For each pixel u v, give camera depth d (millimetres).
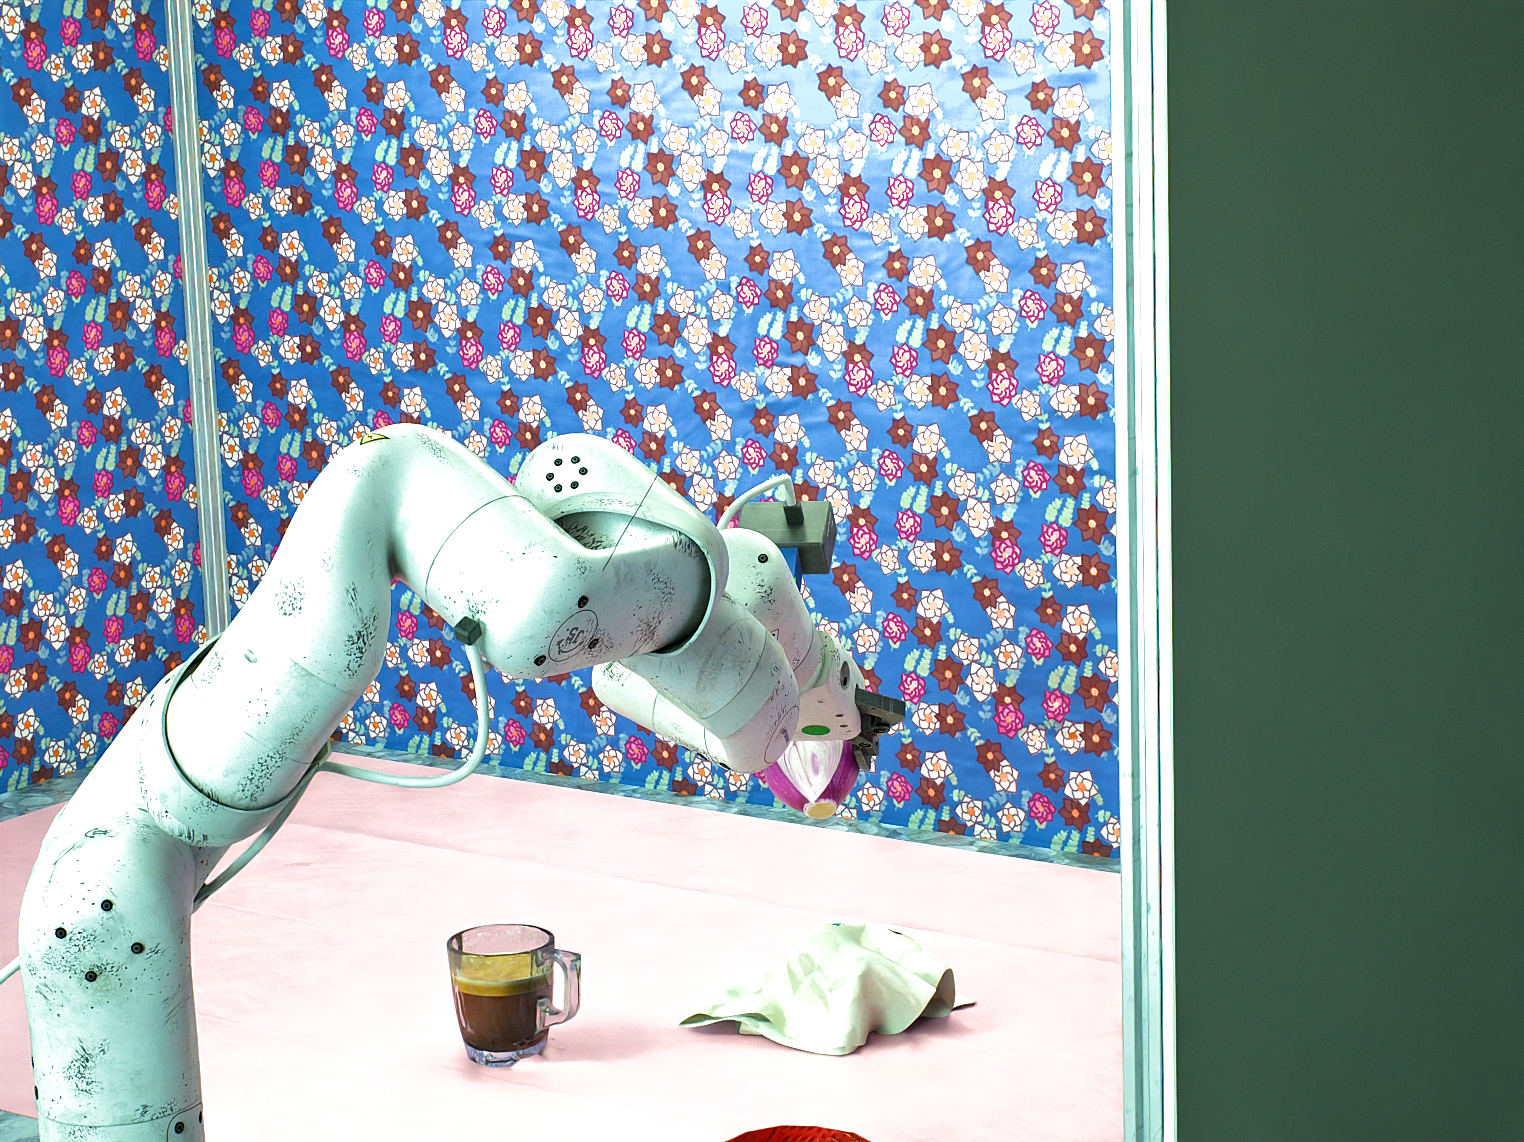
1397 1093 1665
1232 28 1427
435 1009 2653
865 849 3049
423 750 3441
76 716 3417
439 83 3273
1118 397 1422
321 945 2824
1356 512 1569
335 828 3170
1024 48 2903
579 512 2039
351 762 3415
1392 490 1599
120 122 3397
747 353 3125
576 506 2023
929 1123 2376
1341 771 1580
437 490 1965
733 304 3124
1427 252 1609
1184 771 1449
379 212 3345
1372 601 1592
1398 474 1603
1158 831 1449
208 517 3526
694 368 3162
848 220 3036
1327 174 1513
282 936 2852
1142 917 1467
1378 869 1623
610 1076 2490
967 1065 2489
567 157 3202
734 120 3086
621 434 3225
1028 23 2897
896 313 3025
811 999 2567
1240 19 1432
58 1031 1949
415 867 3040
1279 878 1535
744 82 3073
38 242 3321
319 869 3044
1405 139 1578
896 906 2878
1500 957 1759
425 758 3424
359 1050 2564
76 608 3405
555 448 2067
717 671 2190
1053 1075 2462
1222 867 1487
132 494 3455
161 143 3446
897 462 3053
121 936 1928
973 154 2951
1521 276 1705
